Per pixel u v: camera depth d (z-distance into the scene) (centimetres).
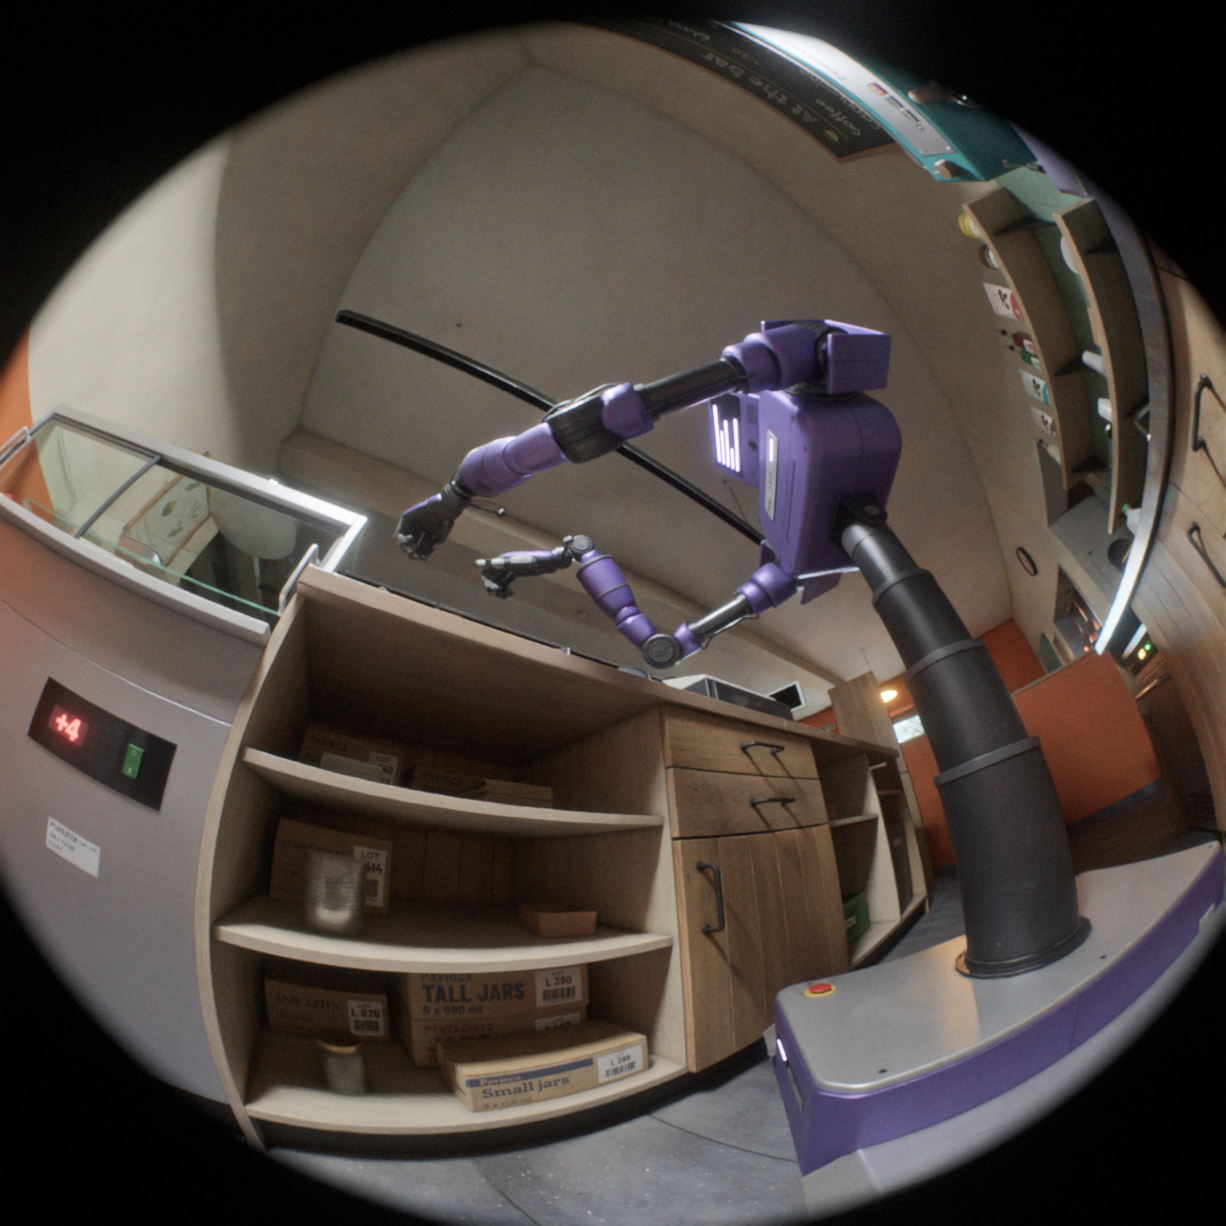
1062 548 162.2
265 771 33.9
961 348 117.0
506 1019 38.2
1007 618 440.3
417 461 234.8
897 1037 15.1
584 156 74.5
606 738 86.2
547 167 79.1
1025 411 108.4
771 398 70.1
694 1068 30.5
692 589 370.6
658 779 68.4
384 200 72.9
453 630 54.1
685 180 88.7
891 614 55.7
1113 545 119.8
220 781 26.0
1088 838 85.7
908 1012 19.1
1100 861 55.1
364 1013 31.4
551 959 37.7
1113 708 116.0
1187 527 17.7
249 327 77.7
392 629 51.6
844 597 388.1
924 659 47.0
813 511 72.5
